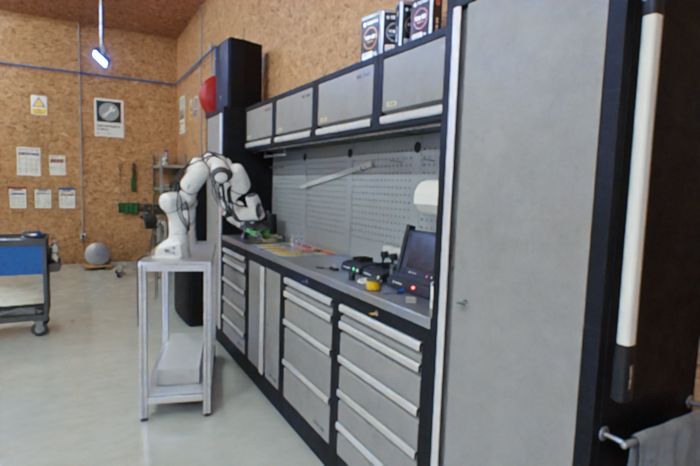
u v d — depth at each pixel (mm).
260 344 3166
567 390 1179
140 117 7957
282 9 3980
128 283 6386
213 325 3745
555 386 1209
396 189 2541
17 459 2355
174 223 2825
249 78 4116
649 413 1242
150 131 8052
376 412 1948
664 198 1179
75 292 5796
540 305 1244
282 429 2723
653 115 1047
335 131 2583
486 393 1415
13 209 7229
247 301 3427
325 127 2748
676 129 1175
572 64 1151
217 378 3399
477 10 1419
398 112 2122
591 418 1125
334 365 2264
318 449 2437
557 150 1191
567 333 1176
